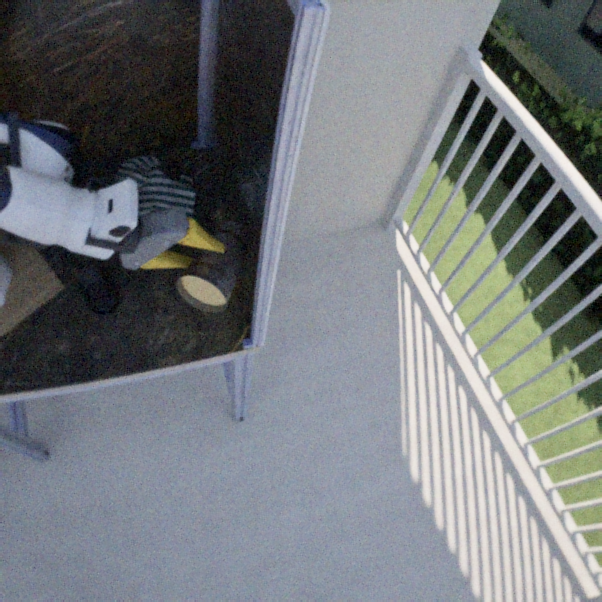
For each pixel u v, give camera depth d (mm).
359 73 1505
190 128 1229
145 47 981
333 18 1291
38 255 898
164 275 989
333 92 1521
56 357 774
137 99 1077
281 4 502
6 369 711
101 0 842
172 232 593
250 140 722
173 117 1174
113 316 882
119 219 519
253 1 613
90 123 1057
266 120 617
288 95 455
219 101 959
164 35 982
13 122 492
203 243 656
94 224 519
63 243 503
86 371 781
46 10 790
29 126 519
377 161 1931
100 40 910
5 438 894
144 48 982
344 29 1339
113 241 538
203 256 692
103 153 1148
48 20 808
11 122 490
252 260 856
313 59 433
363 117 1682
